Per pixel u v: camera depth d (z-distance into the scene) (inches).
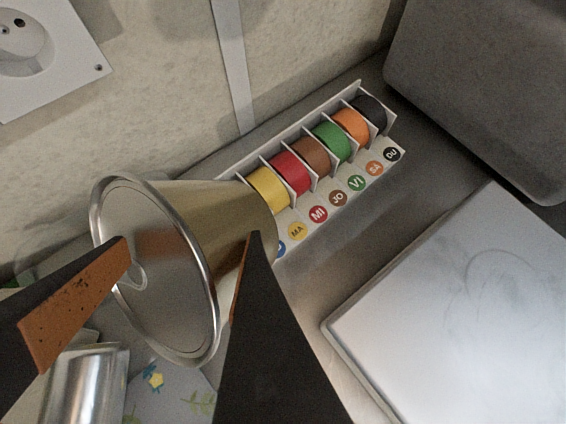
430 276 10.67
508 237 11.27
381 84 18.80
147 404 11.76
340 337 9.87
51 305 3.15
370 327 9.98
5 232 12.06
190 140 15.02
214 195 4.86
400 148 16.02
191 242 3.68
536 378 9.41
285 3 12.50
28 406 10.75
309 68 16.90
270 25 12.85
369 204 15.46
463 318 10.11
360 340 9.82
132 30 9.48
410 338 9.85
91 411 9.74
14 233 12.37
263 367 2.16
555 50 10.51
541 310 10.23
